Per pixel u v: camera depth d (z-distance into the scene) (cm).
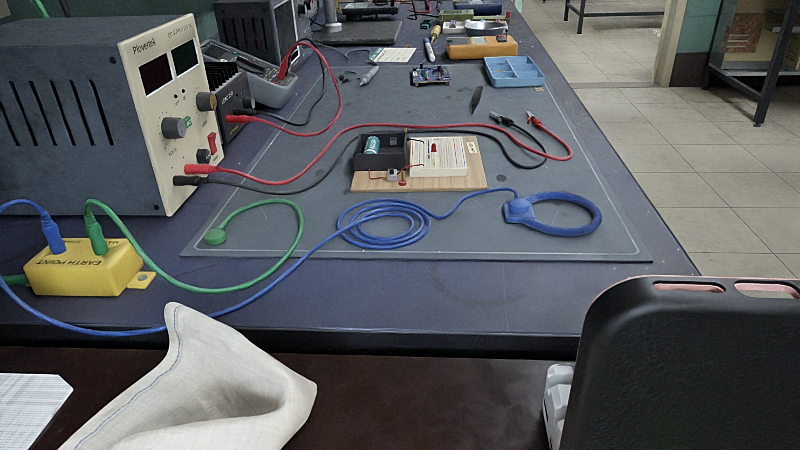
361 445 26.9
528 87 77.7
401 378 30.7
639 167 227.9
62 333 36.3
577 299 36.2
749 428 13.8
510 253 40.9
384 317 35.3
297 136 64.0
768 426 13.7
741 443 14.1
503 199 48.4
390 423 28.0
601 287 37.3
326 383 30.5
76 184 46.3
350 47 105.8
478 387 29.9
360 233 44.0
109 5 85.1
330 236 43.0
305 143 61.9
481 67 88.3
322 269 40.3
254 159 58.4
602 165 54.5
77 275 37.3
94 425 28.4
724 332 12.3
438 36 109.9
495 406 28.7
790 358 12.6
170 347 32.5
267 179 53.9
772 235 178.9
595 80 340.7
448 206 47.7
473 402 29.0
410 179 51.8
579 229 42.3
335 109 72.2
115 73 41.2
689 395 13.4
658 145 247.4
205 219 47.7
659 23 489.0
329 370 31.4
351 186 50.9
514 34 110.9
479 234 43.4
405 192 50.3
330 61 96.4
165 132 45.4
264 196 50.6
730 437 14.0
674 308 12.1
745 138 250.9
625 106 295.8
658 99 304.1
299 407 25.1
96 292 38.0
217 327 29.5
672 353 12.7
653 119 276.8
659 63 326.9
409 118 68.1
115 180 45.9
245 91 67.2
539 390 29.6
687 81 320.6
